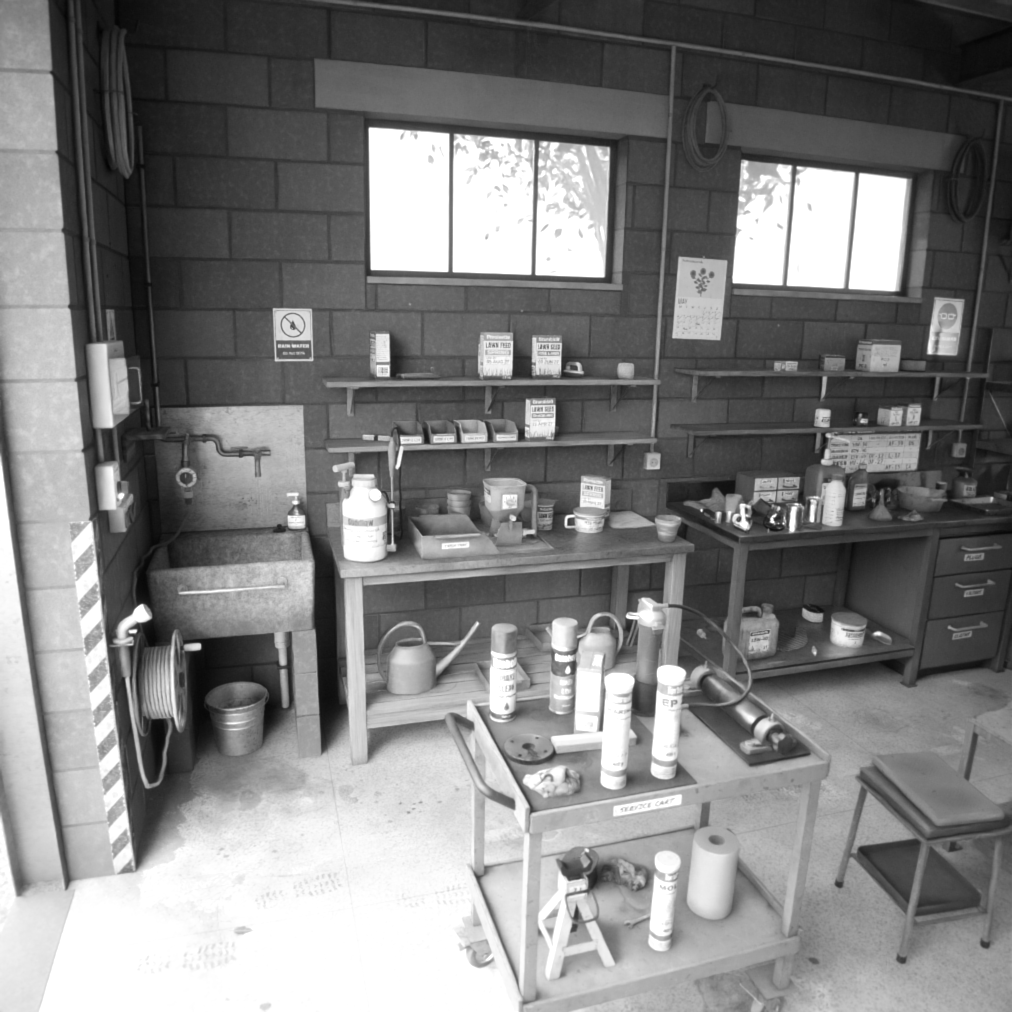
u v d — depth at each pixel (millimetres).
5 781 2343
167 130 3002
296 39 3055
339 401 3437
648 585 4103
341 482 3081
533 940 1673
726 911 1972
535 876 1633
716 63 3562
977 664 4147
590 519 3497
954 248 4173
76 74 2127
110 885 2446
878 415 4087
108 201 2676
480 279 3474
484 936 2118
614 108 3479
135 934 2250
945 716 3624
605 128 3489
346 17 3087
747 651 3676
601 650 3505
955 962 2183
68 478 2188
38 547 2206
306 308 3310
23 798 2371
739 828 2808
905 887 2307
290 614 3048
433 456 3614
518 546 3273
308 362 3361
